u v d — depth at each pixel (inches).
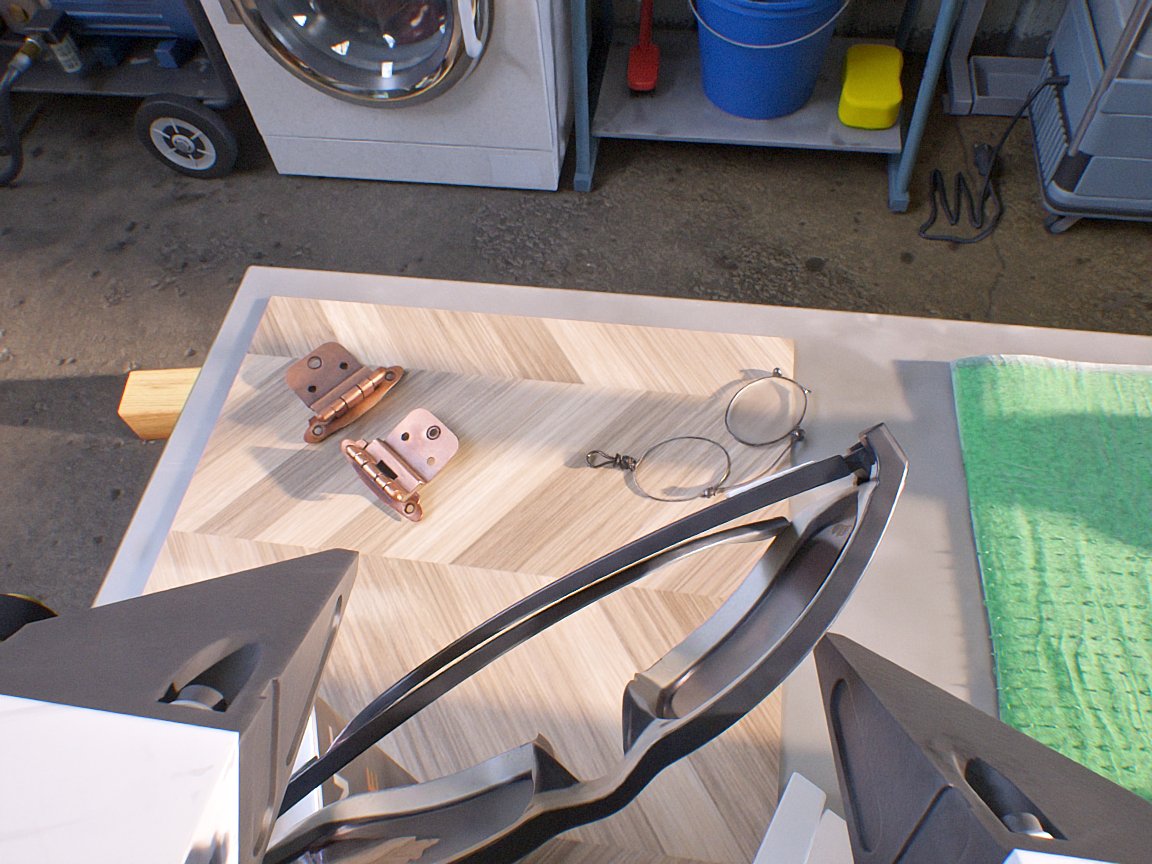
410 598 16.84
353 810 6.95
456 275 66.34
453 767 15.15
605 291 64.60
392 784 10.77
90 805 3.14
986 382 18.29
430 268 66.87
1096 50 55.87
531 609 5.92
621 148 72.70
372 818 6.94
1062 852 3.98
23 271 69.36
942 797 4.51
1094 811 4.44
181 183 73.73
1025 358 18.43
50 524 56.97
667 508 17.53
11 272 69.38
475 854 5.28
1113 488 17.05
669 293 64.12
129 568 17.67
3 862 2.90
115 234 70.96
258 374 19.94
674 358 19.47
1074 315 60.94
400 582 17.03
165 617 4.51
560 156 69.68
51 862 2.94
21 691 3.59
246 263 68.30
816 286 63.68
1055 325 60.59
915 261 64.37
